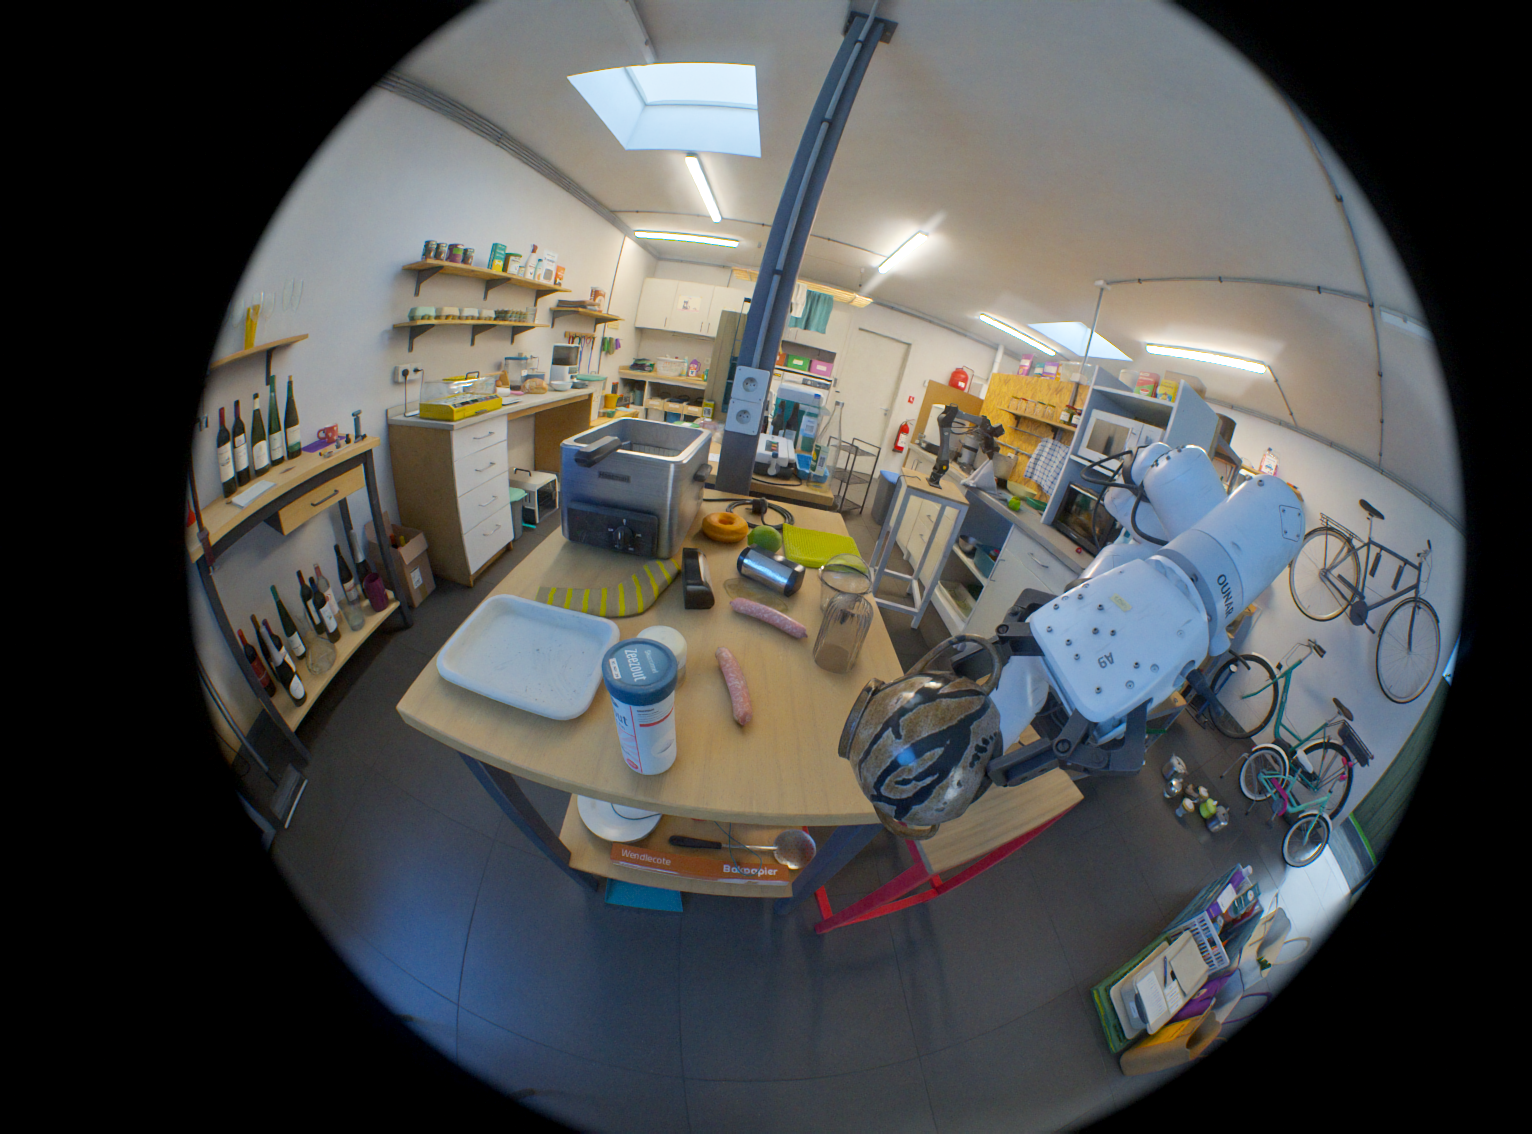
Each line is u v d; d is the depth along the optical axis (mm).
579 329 2738
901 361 5036
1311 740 861
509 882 494
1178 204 648
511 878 509
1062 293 2227
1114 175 739
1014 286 2533
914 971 577
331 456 484
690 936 588
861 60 472
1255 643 1718
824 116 582
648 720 257
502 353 1789
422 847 396
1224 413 2196
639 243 3179
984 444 2044
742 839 700
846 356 4826
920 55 508
